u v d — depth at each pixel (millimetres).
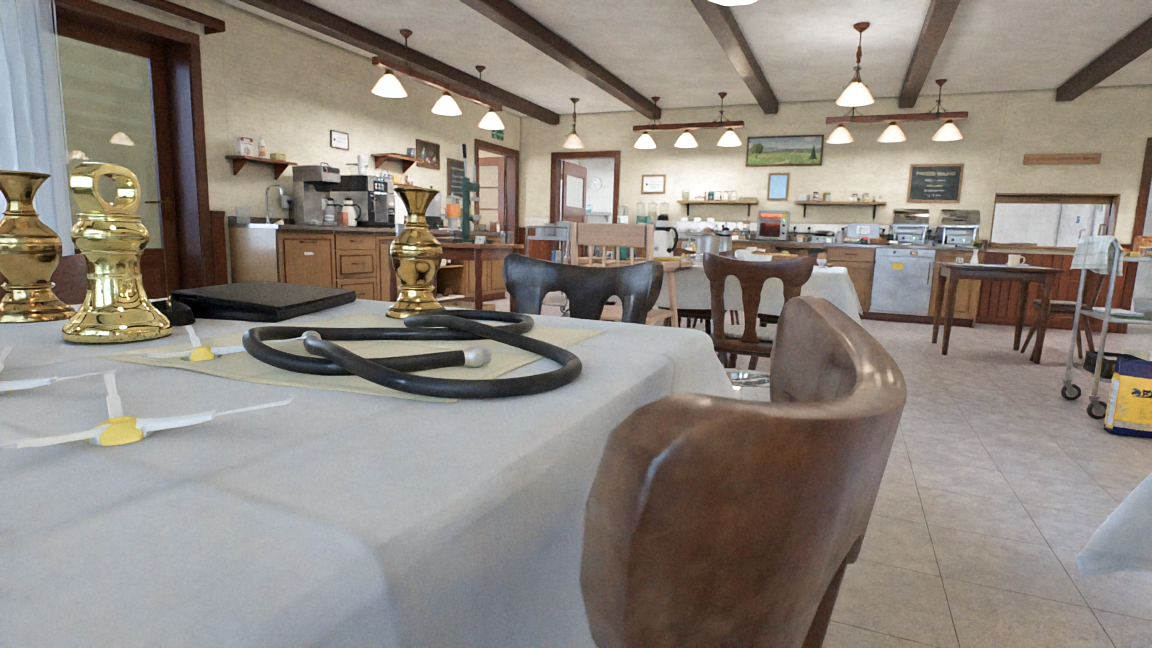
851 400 256
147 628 173
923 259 6753
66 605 182
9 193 682
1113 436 2847
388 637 227
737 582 187
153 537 224
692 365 688
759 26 5034
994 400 3470
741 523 179
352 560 222
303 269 5054
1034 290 6893
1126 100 6352
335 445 328
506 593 322
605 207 13474
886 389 298
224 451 313
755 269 2379
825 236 7294
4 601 182
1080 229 9027
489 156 9535
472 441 341
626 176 8681
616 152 8671
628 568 158
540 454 352
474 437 348
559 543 378
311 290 916
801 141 7679
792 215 7854
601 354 609
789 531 199
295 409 391
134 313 596
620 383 496
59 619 175
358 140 6291
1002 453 2563
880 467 264
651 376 552
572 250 2453
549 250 9306
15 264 681
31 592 187
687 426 158
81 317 578
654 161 8489
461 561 278
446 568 267
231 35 4924
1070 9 4418
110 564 205
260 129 5246
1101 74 5527
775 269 2353
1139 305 8374
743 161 8009
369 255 5735
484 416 389
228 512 246
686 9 4718
